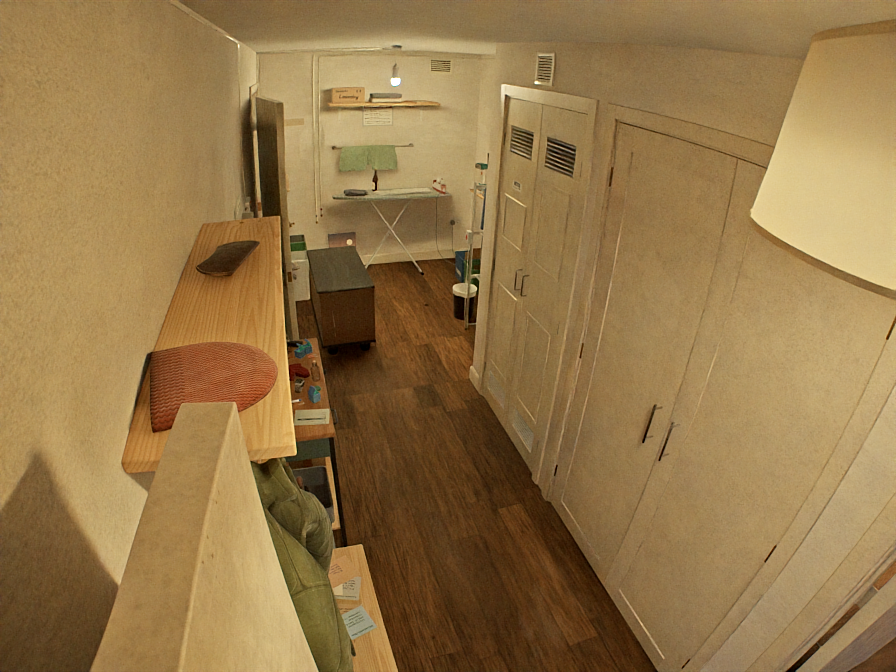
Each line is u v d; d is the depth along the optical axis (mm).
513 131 2735
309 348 2557
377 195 5082
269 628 326
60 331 364
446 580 2335
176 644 170
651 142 1684
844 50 316
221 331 724
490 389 3567
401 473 2976
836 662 1299
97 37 437
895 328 894
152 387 564
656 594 1896
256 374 605
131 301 584
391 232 5389
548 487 2774
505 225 2988
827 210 345
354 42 3056
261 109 2881
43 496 293
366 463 3031
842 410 1067
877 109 298
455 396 3679
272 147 2674
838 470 1060
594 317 2210
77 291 408
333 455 2124
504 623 2128
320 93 4730
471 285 4717
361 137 5086
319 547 1098
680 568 1749
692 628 1651
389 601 2208
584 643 2023
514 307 2989
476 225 5804
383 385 3752
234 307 793
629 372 2015
